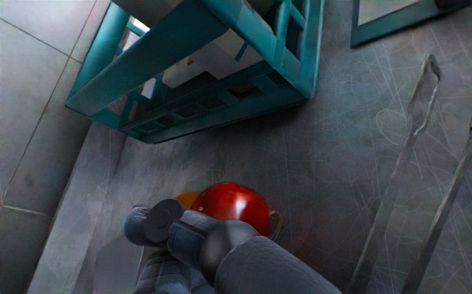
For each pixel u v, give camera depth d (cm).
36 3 54.1
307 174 24.6
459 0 20.4
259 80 24.5
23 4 52.6
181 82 45.2
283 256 8.0
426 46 21.4
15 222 48.0
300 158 25.8
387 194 17.3
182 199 30.3
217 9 18.2
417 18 22.3
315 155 24.8
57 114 54.4
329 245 21.0
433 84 20.0
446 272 15.8
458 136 17.8
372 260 17.7
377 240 17.7
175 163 41.3
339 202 21.7
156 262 11.3
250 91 32.2
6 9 50.7
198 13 18.7
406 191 18.7
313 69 25.9
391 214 18.9
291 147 27.0
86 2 60.7
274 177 27.1
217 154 34.9
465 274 15.2
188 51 22.5
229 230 9.1
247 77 24.2
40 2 54.6
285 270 7.5
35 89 52.3
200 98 29.1
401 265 17.4
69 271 49.6
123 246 42.5
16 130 49.6
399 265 17.5
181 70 42.4
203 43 21.3
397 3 24.0
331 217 21.7
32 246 49.3
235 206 20.4
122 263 40.8
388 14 24.4
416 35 22.3
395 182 17.7
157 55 23.7
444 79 19.6
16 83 50.4
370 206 20.0
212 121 33.6
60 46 56.2
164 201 11.3
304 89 24.4
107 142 56.8
